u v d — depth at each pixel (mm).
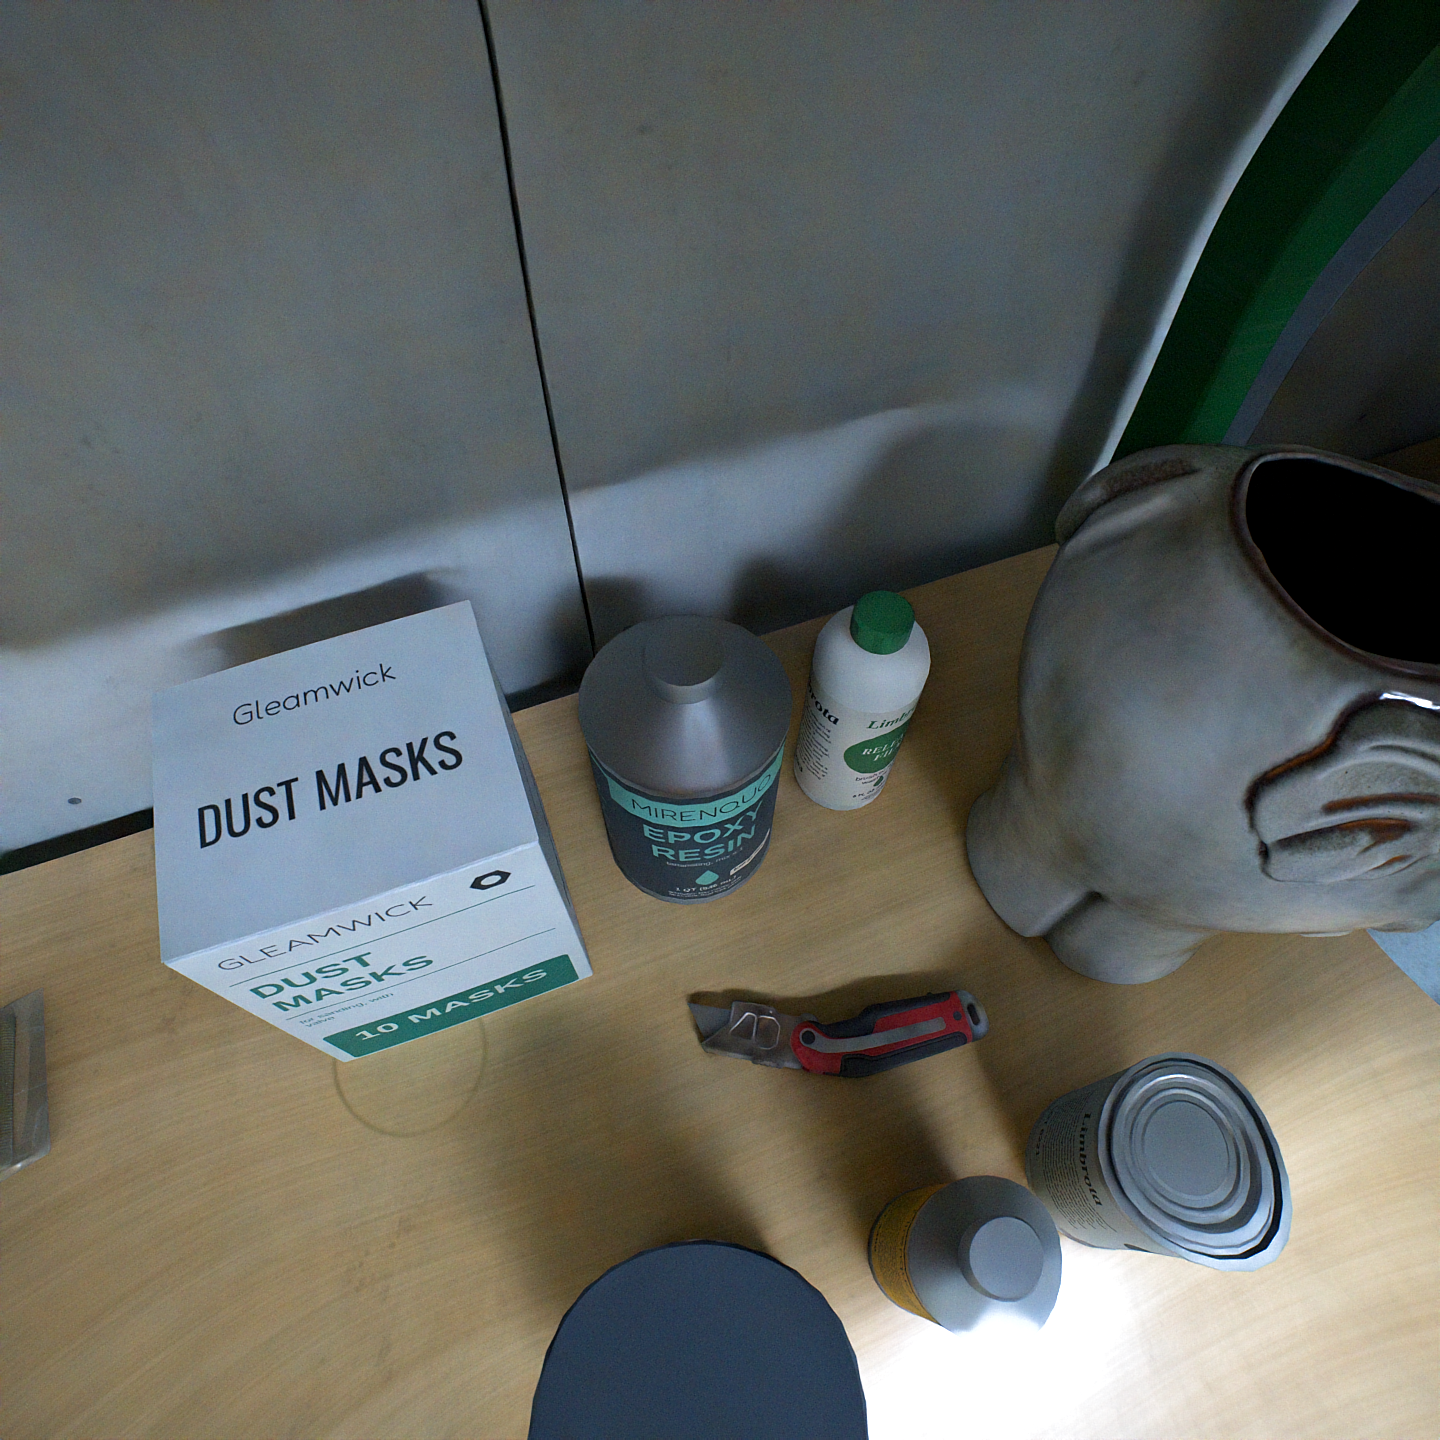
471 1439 353
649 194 367
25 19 264
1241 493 292
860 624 407
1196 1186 329
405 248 344
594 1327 278
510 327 395
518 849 316
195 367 343
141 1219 396
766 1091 442
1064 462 662
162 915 294
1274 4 414
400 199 325
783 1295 286
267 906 299
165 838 312
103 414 342
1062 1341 375
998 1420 360
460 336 388
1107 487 334
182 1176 405
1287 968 479
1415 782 250
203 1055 438
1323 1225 407
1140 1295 386
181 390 349
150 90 274
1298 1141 425
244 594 455
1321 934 327
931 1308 304
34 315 308
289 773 330
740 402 487
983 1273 289
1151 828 314
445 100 301
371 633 370
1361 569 376
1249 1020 462
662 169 360
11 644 413
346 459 416
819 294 447
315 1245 389
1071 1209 371
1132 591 307
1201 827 296
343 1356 367
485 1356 367
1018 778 425
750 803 412
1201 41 407
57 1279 389
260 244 315
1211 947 488
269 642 490
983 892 499
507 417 434
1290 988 472
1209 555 284
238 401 366
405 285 357
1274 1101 436
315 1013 372
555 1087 440
